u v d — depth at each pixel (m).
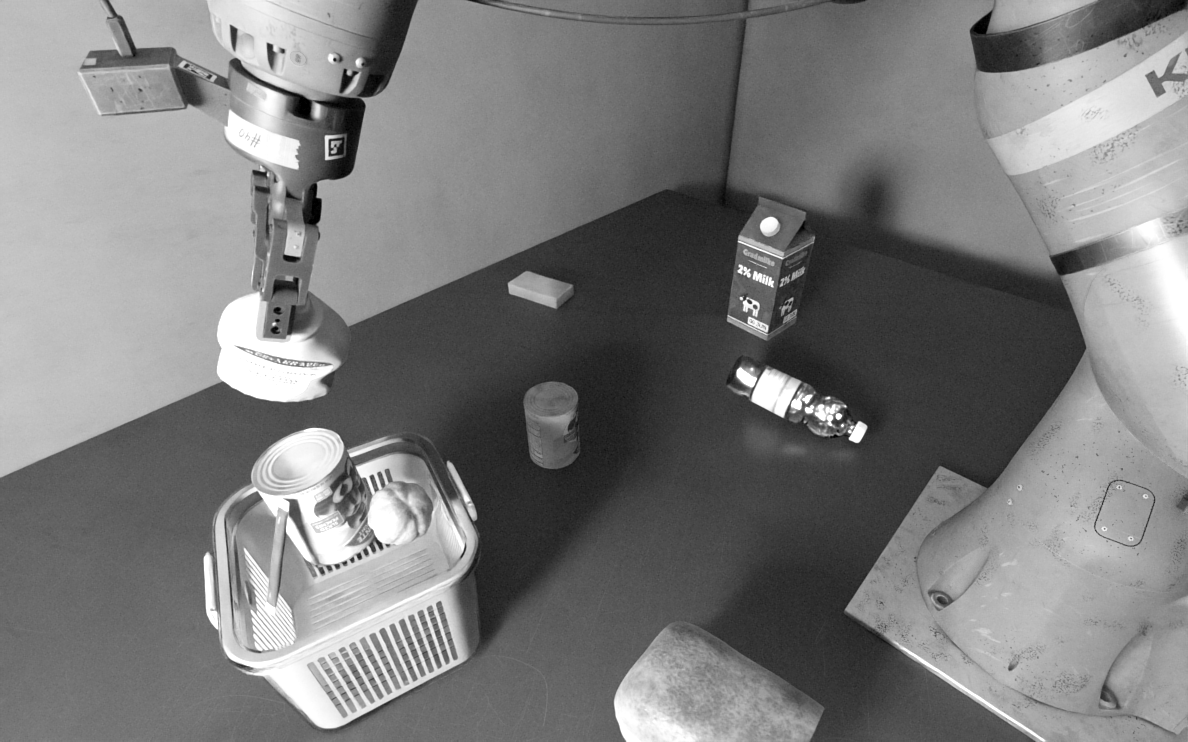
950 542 0.666
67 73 0.774
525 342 1.114
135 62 0.313
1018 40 0.387
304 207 0.367
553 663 0.632
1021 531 0.569
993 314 1.181
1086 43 0.367
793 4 0.389
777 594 0.695
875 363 1.054
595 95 1.487
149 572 0.725
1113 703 0.575
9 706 0.601
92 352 0.919
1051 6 0.366
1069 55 0.374
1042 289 1.606
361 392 0.999
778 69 1.814
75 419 0.938
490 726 0.583
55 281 0.851
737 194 2.110
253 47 0.314
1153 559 0.500
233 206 0.982
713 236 1.481
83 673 0.627
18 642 0.655
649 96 1.639
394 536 0.534
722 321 1.167
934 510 0.780
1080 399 0.555
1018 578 0.576
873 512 0.789
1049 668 0.573
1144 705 0.568
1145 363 0.401
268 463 0.509
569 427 0.821
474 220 1.364
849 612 0.667
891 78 1.620
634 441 0.900
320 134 0.351
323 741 0.573
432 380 1.024
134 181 0.872
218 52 0.884
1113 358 0.423
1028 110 0.405
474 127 1.264
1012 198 1.557
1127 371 0.414
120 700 0.605
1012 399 0.972
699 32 1.687
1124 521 0.509
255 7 0.298
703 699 0.483
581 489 0.825
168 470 0.860
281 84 0.334
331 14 0.305
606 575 0.717
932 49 1.527
